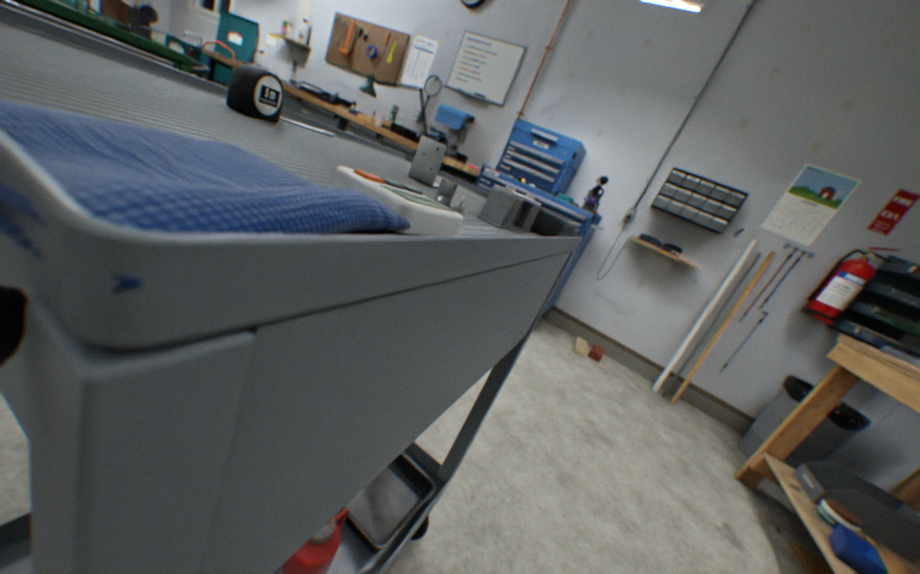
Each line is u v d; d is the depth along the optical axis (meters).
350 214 0.129
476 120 2.936
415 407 0.276
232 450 0.116
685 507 1.411
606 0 2.397
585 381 2.111
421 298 0.182
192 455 0.097
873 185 1.927
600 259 2.625
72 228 0.059
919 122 1.822
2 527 0.474
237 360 0.093
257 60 4.079
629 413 1.963
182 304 0.073
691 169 2.297
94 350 0.071
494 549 0.930
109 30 0.985
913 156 1.846
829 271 2.051
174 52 1.121
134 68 0.358
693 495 1.507
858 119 1.921
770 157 2.109
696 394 2.432
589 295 2.694
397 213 0.175
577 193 2.641
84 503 0.078
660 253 2.439
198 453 0.098
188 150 0.149
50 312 0.075
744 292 2.196
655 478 1.507
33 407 0.083
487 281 0.270
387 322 0.164
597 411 1.835
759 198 2.156
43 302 0.077
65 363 0.069
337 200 0.127
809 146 2.024
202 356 0.084
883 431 1.860
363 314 0.143
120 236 0.061
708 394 2.402
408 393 0.244
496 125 2.862
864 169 1.935
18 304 0.085
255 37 3.969
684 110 2.273
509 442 1.338
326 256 0.102
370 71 3.338
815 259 2.074
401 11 3.132
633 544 1.134
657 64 2.310
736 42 2.114
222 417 0.099
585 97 2.533
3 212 0.073
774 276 2.136
